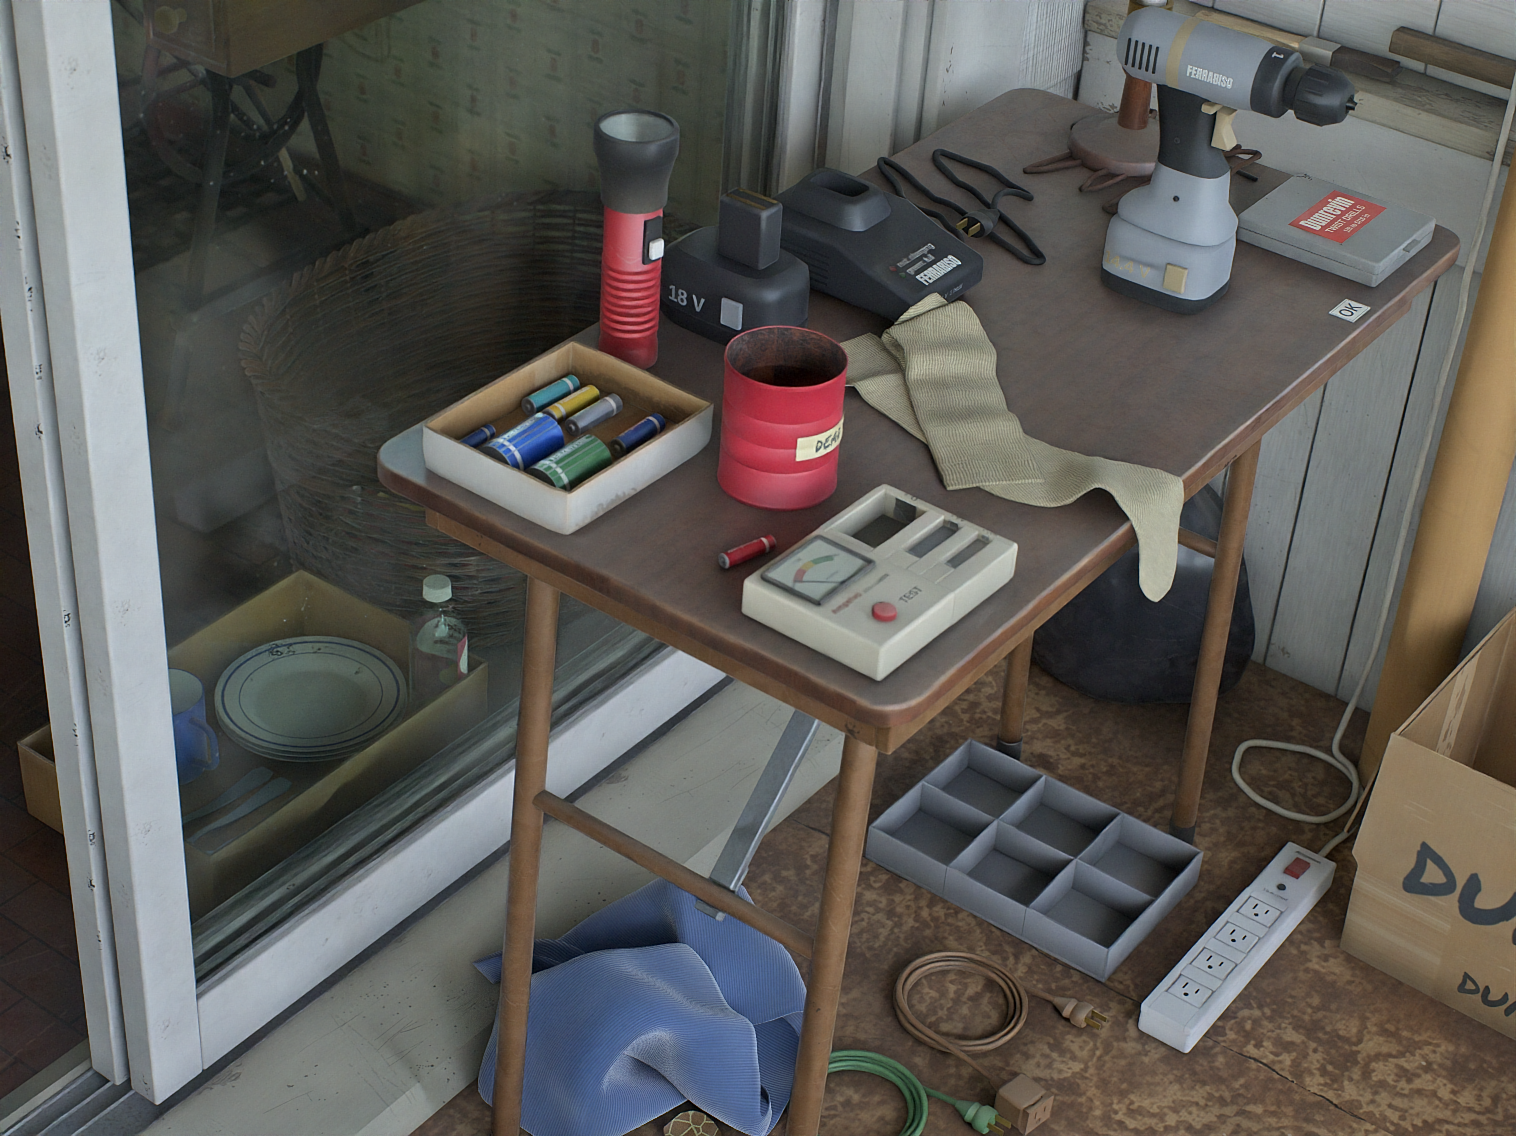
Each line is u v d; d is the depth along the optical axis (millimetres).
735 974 2289
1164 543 1834
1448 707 2470
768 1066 2306
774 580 1635
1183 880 2518
